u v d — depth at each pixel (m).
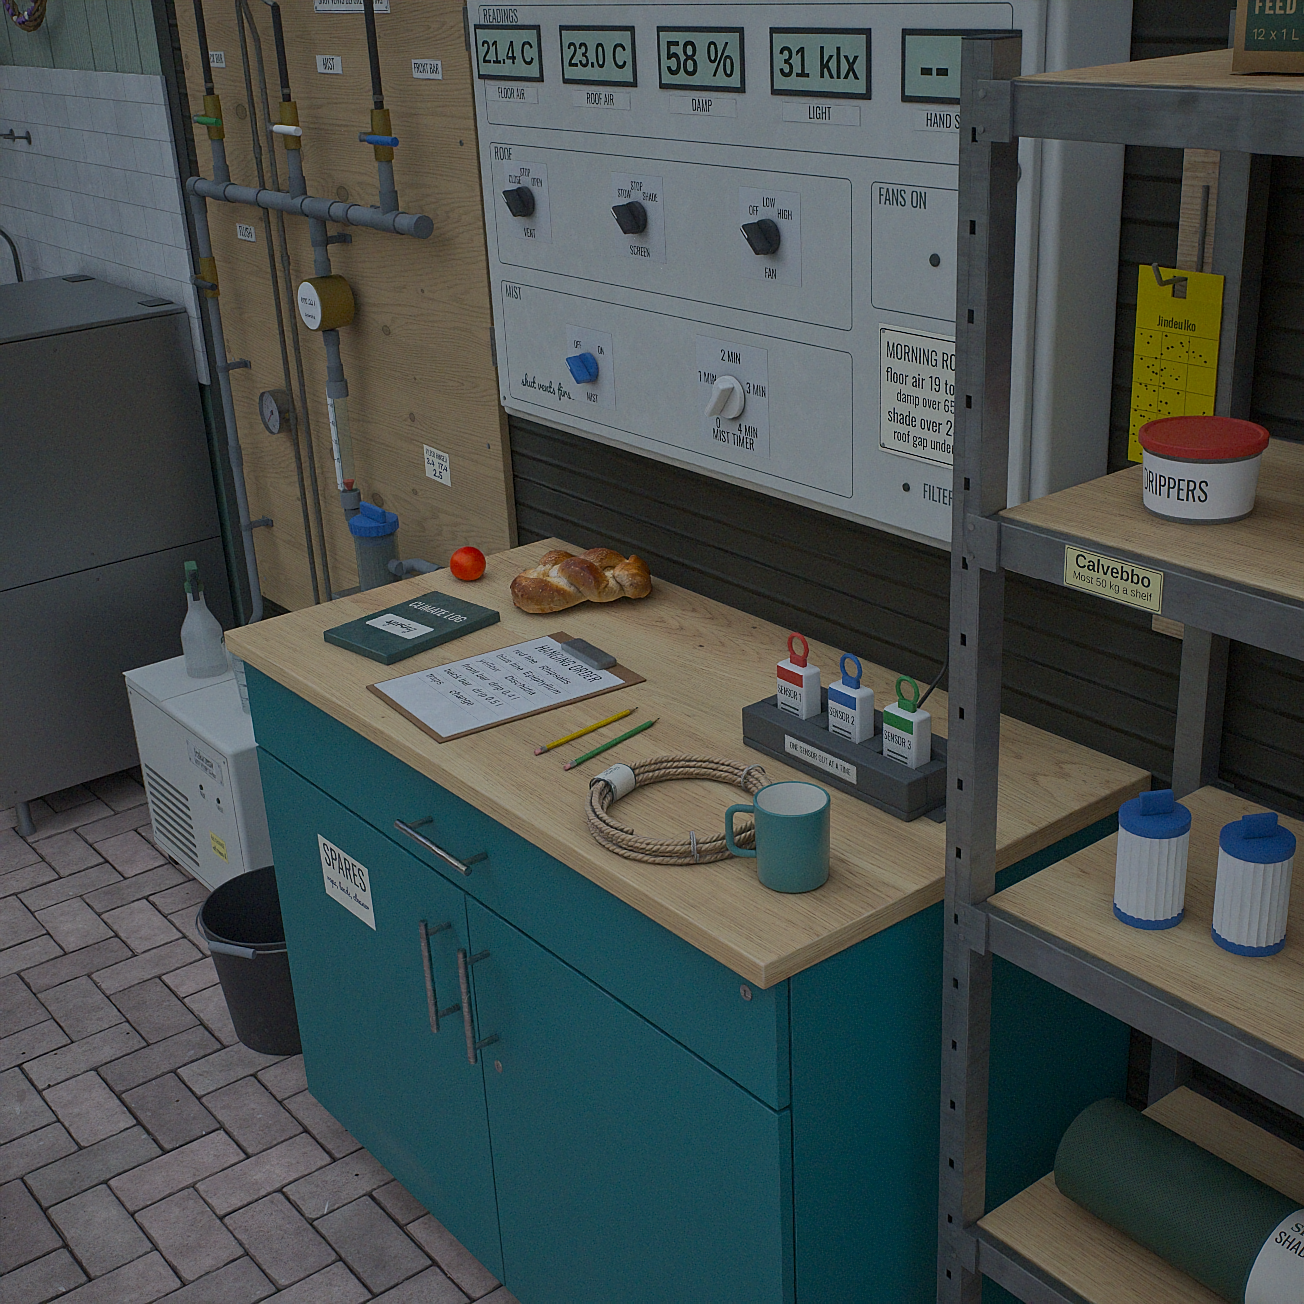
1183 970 1.565
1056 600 2.044
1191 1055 1.515
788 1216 1.810
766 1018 1.719
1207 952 1.590
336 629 2.497
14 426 3.656
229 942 3.014
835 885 1.793
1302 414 1.717
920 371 1.935
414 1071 2.490
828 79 1.923
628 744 2.130
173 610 4.000
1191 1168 1.738
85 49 3.916
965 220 1.452
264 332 3.525
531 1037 2.154
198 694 3.537
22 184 4.448
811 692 2.054
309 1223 2.721
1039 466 1.858
